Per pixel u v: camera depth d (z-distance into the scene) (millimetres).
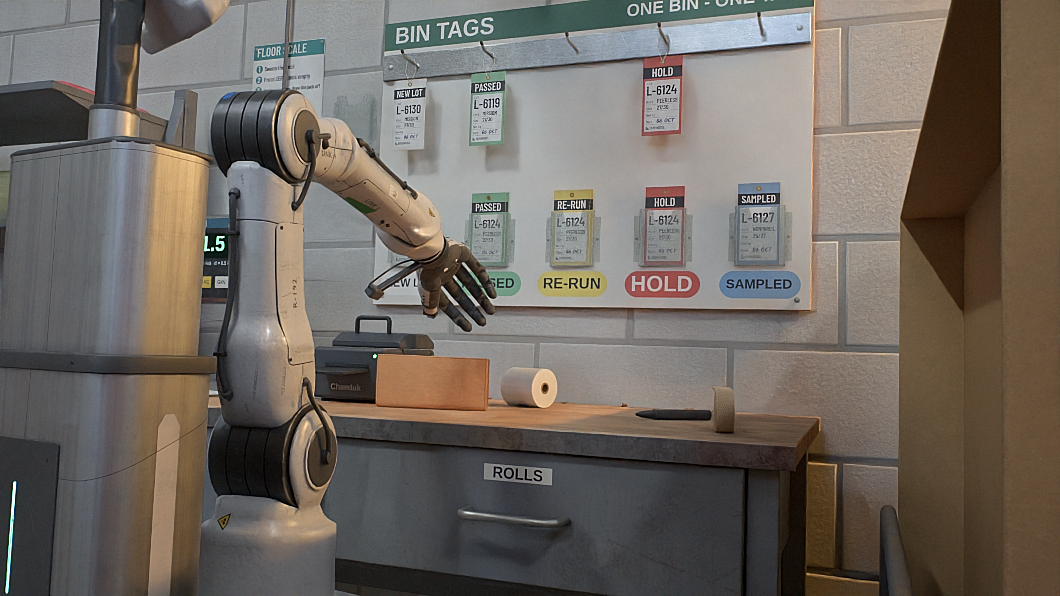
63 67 2436
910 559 1513
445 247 1422
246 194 932
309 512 976
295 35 2161
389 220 1275
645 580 1119
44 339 769
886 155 1650
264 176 930
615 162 1822
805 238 1675
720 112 1751
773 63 1721
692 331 1756
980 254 1302
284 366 936
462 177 1947
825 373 1660
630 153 1812
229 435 952
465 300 1623
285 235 949
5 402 764
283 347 934
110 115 972
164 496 739
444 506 1227
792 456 1058
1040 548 375
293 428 947
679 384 1758
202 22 1001
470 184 1939
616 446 1136
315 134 954
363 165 1127
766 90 1722
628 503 1134
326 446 974
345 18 2112
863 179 1661
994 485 1142
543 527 1135
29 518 730
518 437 1186
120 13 987
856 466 1628
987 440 1210
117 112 974
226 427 957
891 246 1635
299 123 938
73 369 715
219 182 2211
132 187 740
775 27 1715
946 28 682
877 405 1623
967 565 1428
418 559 1235
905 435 1531
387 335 1651
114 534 705
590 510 1151
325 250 2082
